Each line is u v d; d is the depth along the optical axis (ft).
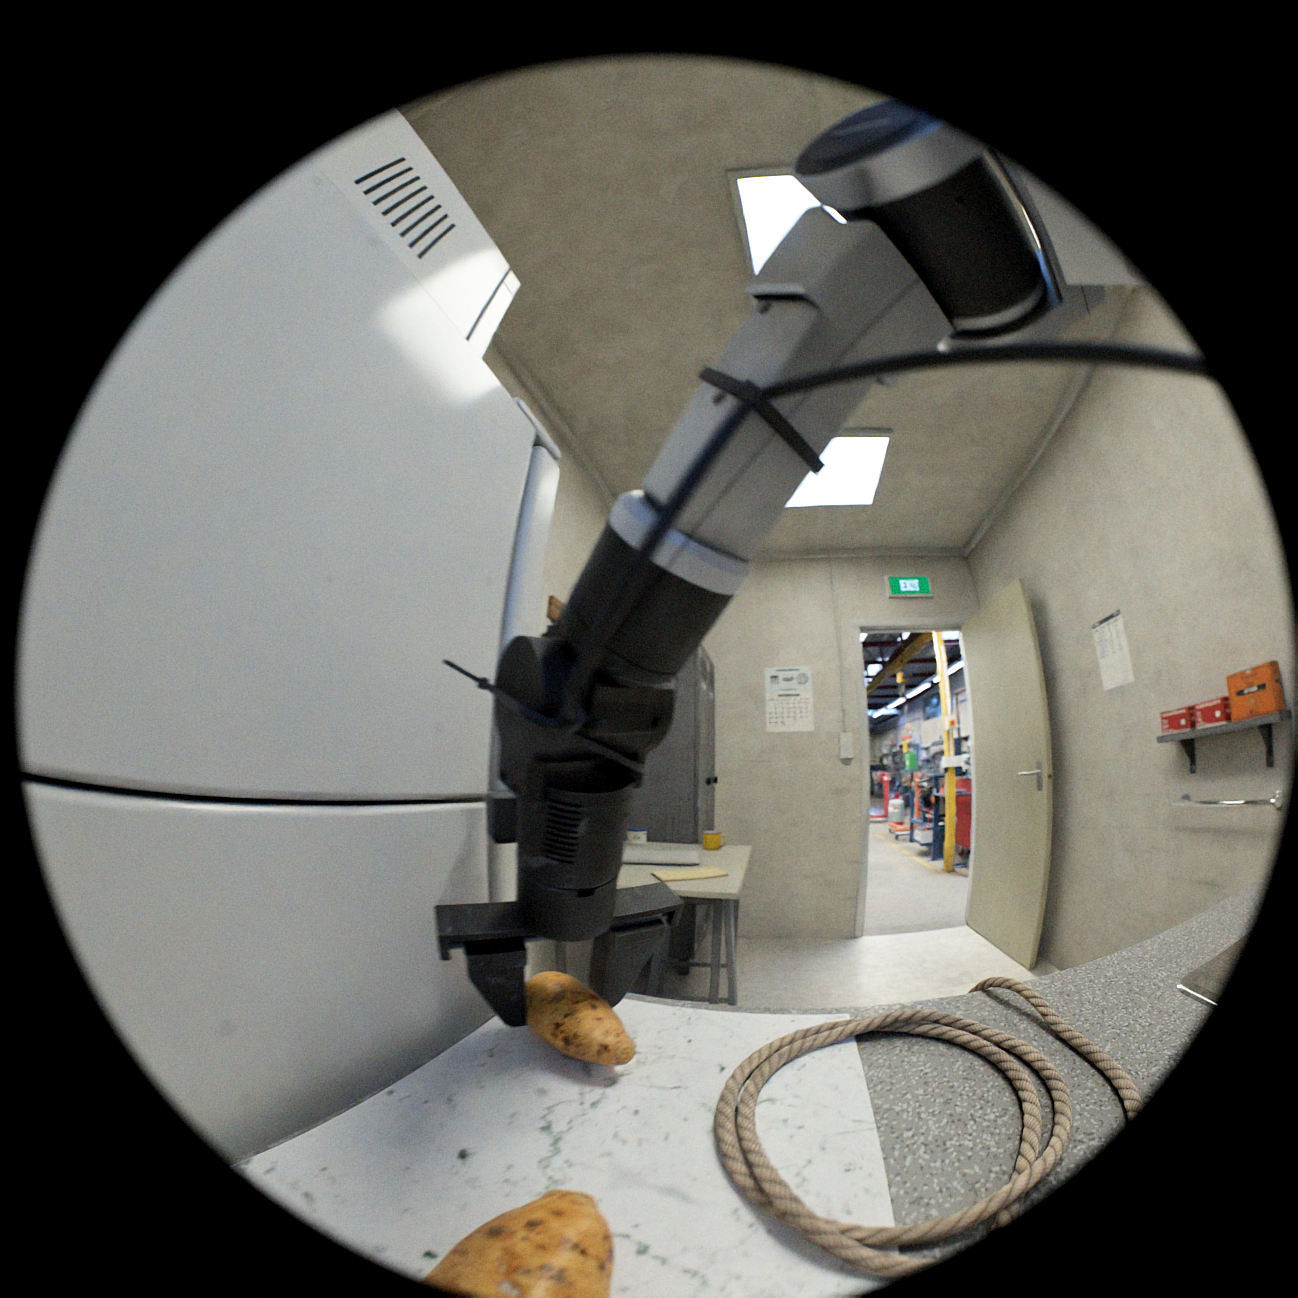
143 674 0.258
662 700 0.614
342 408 0.527
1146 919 2.163
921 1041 0.590
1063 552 4.318
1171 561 2.125
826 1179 0.287
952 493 6.068
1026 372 3.062
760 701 8.645
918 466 5.597
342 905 0.543
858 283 0.245
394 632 0.730
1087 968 0.579
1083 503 3.558
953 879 9.805
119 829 0.199
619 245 2.606
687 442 0.401
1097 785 3.731
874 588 8.388
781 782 8.211
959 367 3.454
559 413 5.115
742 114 1.054
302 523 0.502
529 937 0.677
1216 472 1.085
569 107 0.979
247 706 0.424
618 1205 0.270
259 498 0.412
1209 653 1.705
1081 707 4.228
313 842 0.514
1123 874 2.835
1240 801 1.089
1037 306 0.192
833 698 8.236
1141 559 2.643
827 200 0.188
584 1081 0.574
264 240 0.199
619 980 0.780
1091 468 3.158
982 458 4.975
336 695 0.593
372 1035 0.506
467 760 0.937
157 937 0.208
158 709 0.281
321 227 0.285
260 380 0.346
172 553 0.286
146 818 0.243
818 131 1.089
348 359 0.502
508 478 1.097
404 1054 0.558
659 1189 0.305
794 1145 0.377
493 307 1.086
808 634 8.623
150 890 0.222
